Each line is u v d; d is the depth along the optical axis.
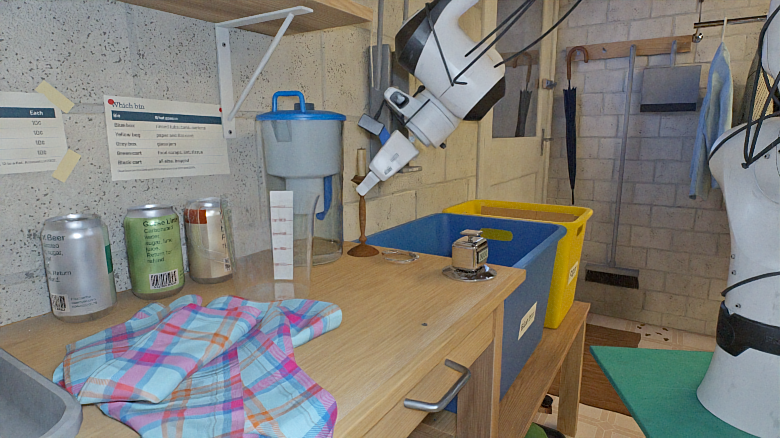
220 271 0.656
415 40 0.635
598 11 2.419
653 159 2.400
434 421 0.913
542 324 1.218
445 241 1.389
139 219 0.573
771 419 0.544
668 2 2.248
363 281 0.671
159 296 0.597
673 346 2.277
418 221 1.280
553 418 1.713
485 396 0.751
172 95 0.675
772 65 0.521
